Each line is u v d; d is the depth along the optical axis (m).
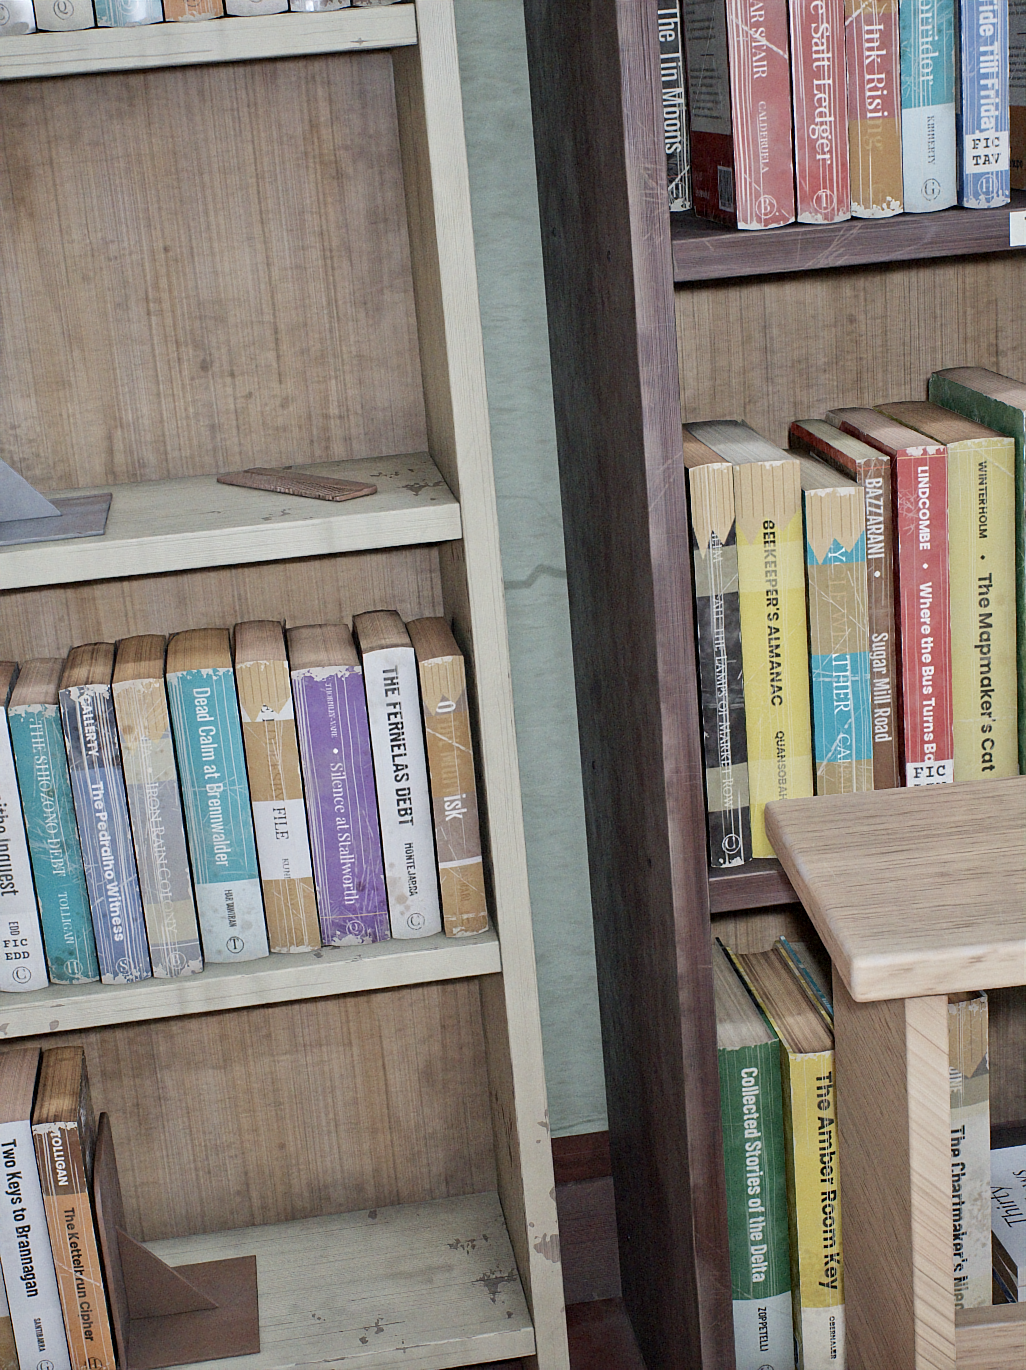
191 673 1.167
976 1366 1.064
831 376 1.325
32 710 1.158
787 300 1.308
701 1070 1.128
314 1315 1.325
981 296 1.325
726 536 1.062
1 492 1.174
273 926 1.219
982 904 0.868
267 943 1.234
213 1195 1.424
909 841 0.941
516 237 1.279
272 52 1.062
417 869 1.219
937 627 1.096
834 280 1.308
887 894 0.886
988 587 1.099
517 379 1.303
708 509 1.056
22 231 1.231
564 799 1.386
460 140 1.086
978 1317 1.065
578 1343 1.443
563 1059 1.440
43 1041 1.375
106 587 1.297
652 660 1.072
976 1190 1.198
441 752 1.193
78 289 1.245
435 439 1.245
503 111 1.257
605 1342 1.442
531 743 1.372
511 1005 1.228
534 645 1.354
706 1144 1.141
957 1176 1.192
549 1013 1.429
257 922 1.214
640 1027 1.258
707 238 1.005
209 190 1.240
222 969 1.211
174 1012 1.201
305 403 1.283
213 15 1.062
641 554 1.068
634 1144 1.340
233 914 1.210
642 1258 1.366
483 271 1.282
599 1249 1.478
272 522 1.133
